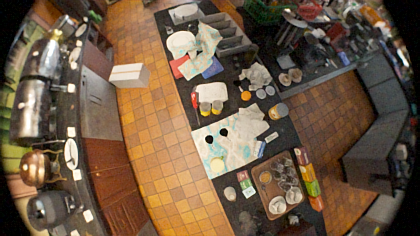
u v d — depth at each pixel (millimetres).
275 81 922
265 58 949
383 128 1259
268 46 918
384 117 1404
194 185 1578
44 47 669
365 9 568
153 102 1847
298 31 642
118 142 1487
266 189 741
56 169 705
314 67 940
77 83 965
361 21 734
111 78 1631
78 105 933
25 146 541
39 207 389
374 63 1416
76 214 670
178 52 936
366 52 929
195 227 1436
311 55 905
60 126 855
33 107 547
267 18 837
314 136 1698
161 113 1804
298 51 919
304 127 1733
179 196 1543
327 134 1697
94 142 1061
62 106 905
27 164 430
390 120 1179
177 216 1474
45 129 650
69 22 1003
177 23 1082
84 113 1028
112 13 2533
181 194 1549
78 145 816
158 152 1679
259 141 769
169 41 964
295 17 603
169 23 1089
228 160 794
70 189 721
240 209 718
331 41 996
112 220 843
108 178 1066
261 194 717
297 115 1780
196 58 958
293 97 1849
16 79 570
